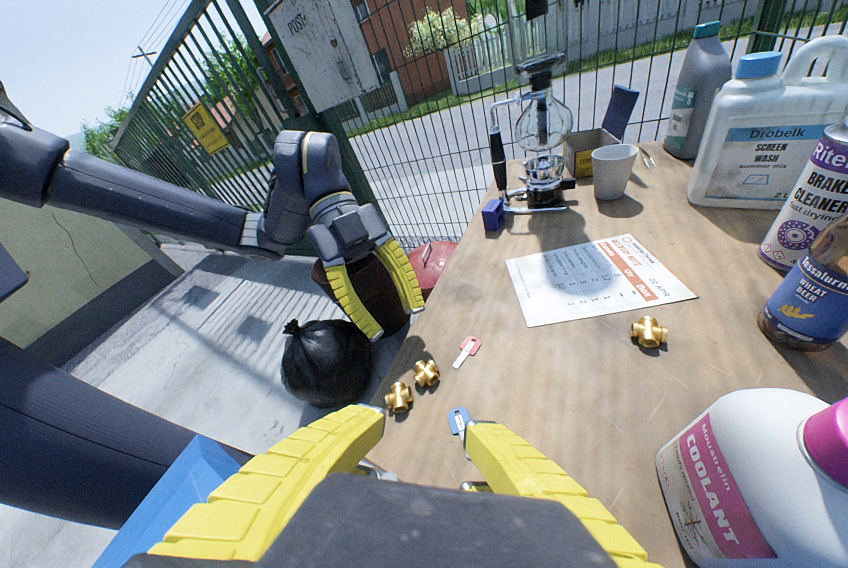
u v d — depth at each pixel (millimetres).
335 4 869
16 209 2215
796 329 204
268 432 1181
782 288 212
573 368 276
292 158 286
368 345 1255
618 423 225
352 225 287
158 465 323
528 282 390
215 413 1369
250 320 2001
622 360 265
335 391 1045
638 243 378
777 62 266
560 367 281
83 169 336
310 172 293
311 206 311
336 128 1376
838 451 70
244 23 1043
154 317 2711
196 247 4525
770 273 276
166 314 2649
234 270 2966
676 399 223
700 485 134
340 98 1081
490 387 289
